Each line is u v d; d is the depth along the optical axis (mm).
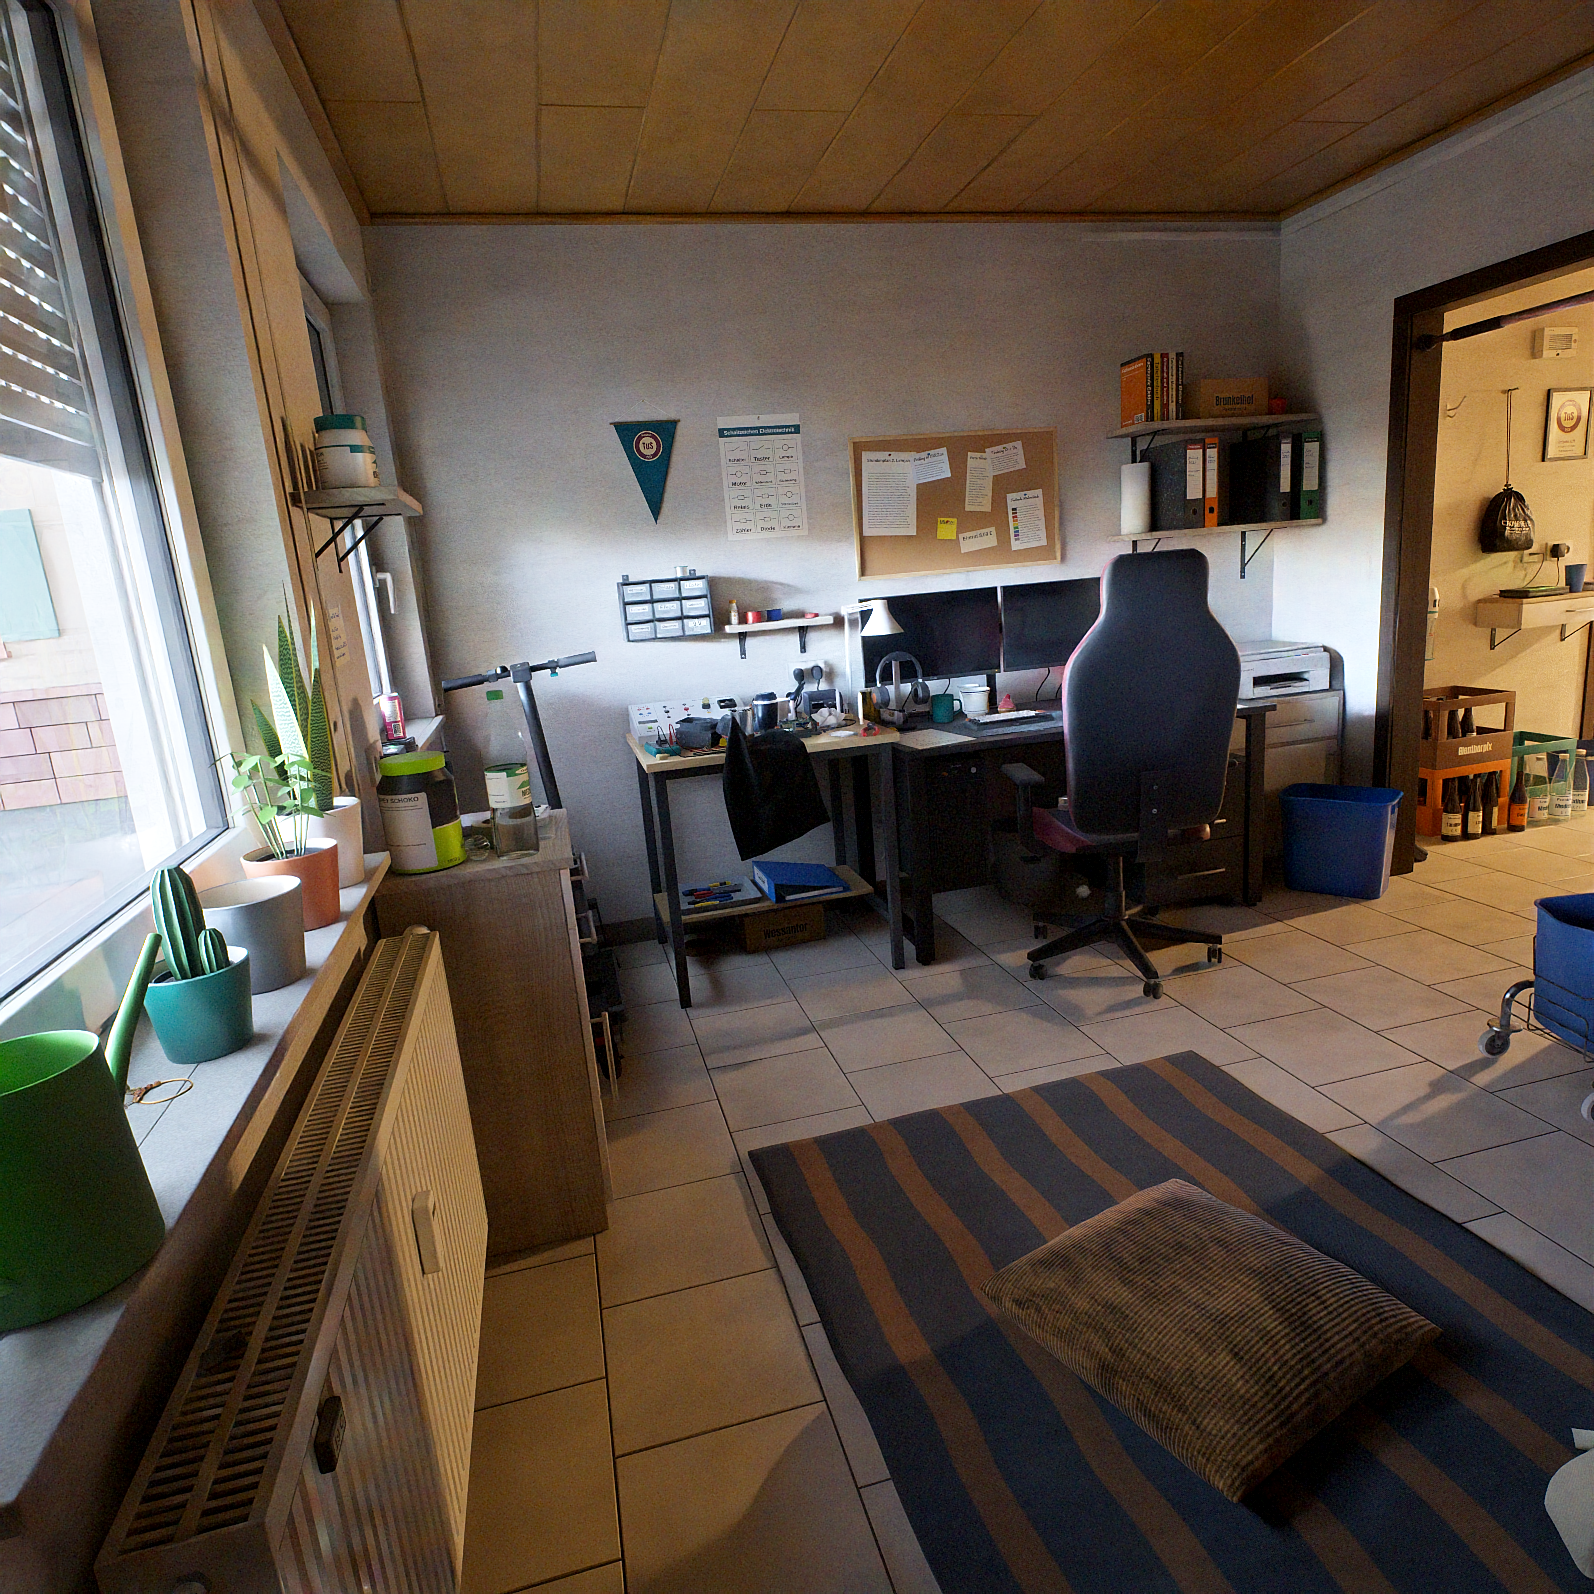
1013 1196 2112
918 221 3548
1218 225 3844
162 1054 1010
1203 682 2729
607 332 3387
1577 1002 2278
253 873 1328
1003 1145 2298
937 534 3800
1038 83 2630
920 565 3808
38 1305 626
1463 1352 1622
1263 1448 1374
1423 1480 1412
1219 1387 1433
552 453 3419
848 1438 1568
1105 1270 1644
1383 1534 1342
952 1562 1347
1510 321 3121
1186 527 3732
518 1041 1994
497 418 3355
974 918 3777
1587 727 4767
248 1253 928
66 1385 576
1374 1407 1535
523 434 3385
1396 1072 2477
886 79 2538
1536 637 4606
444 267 3230
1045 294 3731
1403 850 3836
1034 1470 1478
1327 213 3665
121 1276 659
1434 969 3024
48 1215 626
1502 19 2498
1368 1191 2023
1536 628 4596
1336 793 3820
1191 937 3177
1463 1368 1592
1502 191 3043
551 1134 2050
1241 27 2432
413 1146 1317
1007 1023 2910
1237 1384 1434
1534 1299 1711
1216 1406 1414
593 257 3332
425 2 2048
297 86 2287
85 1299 641
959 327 3676
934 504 3775
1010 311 3711
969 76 2560
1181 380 3700
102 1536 703
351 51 2205
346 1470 848
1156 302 3843
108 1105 665
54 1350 605
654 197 3184
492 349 3311
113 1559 633
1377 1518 1364
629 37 2243
